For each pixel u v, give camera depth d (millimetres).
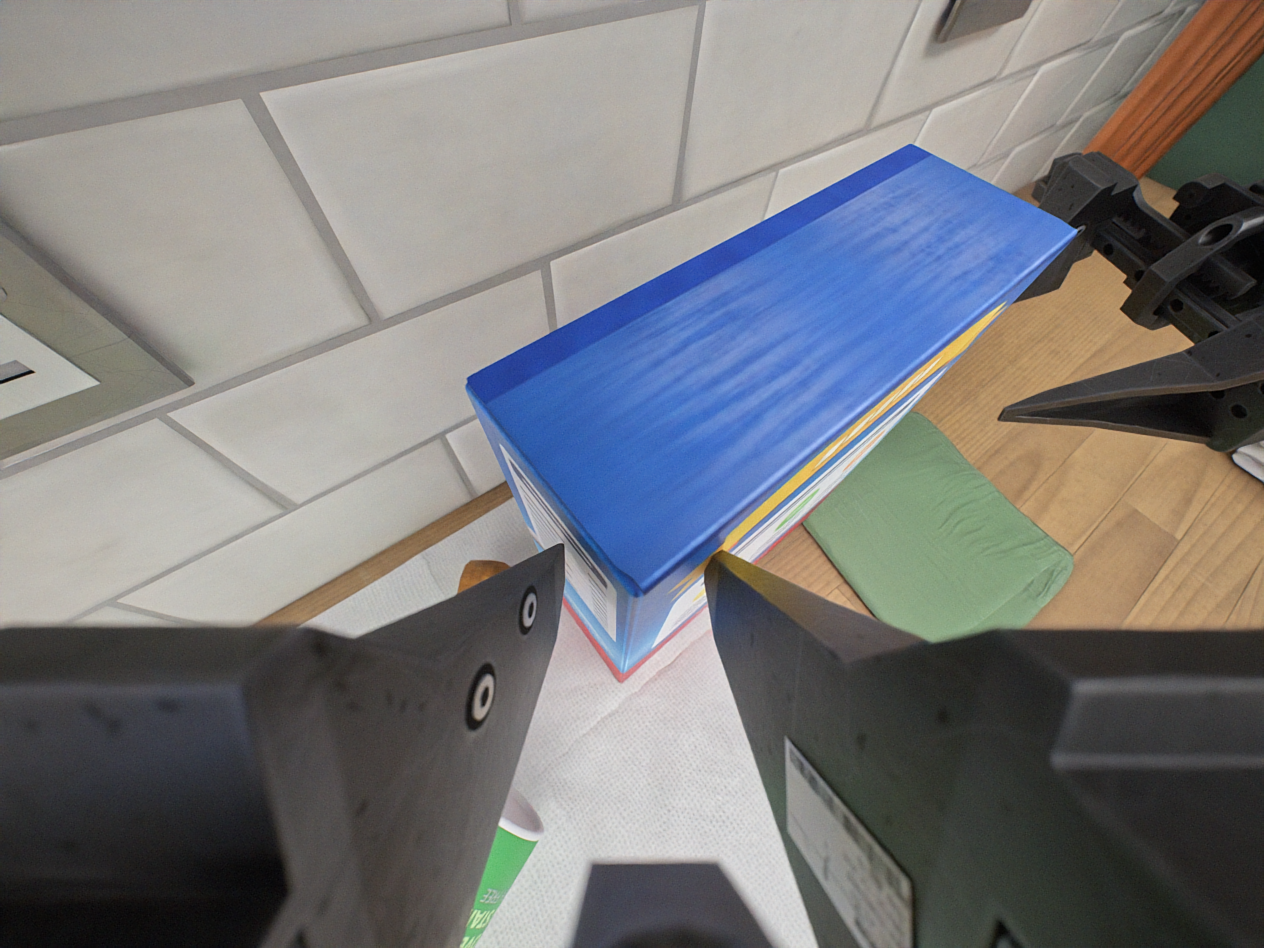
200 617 230
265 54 108
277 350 159
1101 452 361
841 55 221
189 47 101
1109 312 449
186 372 147
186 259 127
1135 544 321
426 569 283
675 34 164
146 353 128
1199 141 547
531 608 78
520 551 293
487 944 202
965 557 304
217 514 192
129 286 124
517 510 307
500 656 67
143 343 128
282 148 124
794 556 303
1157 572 312
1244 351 157
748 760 242
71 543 164
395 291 169
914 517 317
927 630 276
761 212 272
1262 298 178
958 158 384
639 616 91
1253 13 324
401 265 164
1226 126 527
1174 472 355
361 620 267
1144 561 315
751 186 250
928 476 329
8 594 163
